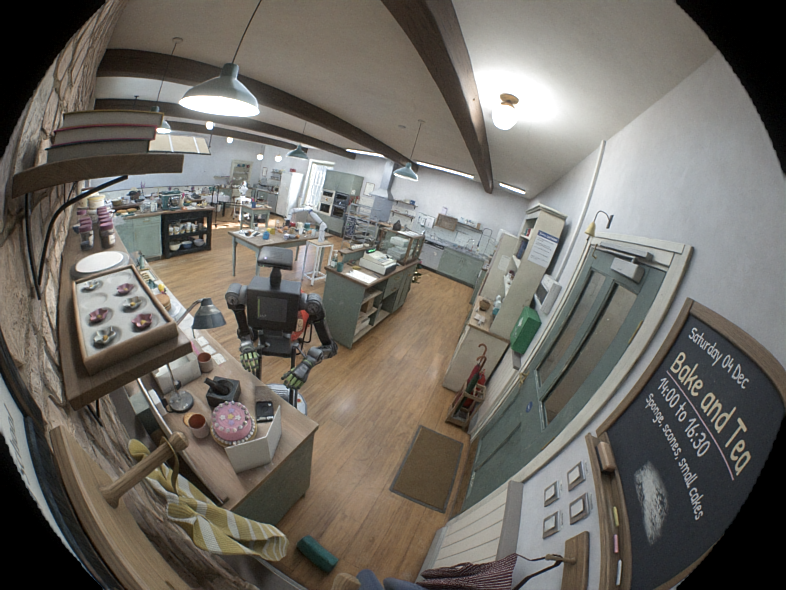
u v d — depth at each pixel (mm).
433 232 7344
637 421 426
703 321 295
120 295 324
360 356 2919
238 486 622
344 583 98
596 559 234
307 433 944
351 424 2001
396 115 2652
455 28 727
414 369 2955
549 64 781
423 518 1322
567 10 354
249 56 1270
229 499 562
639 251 663
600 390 685
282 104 2322
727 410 138
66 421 106
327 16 805
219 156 7438
